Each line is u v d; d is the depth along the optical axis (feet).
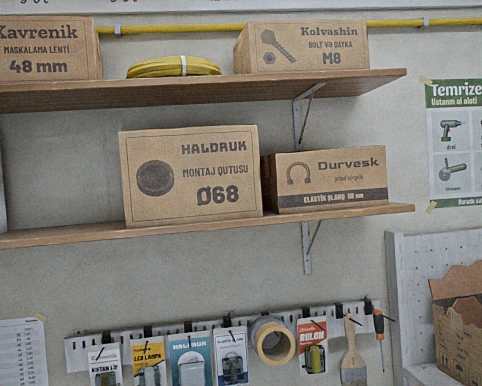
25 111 3.771
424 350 4.338
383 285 4.378
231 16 4.093
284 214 3.402
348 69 3.451
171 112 4.031
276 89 3.619
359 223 4.326
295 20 3.361
